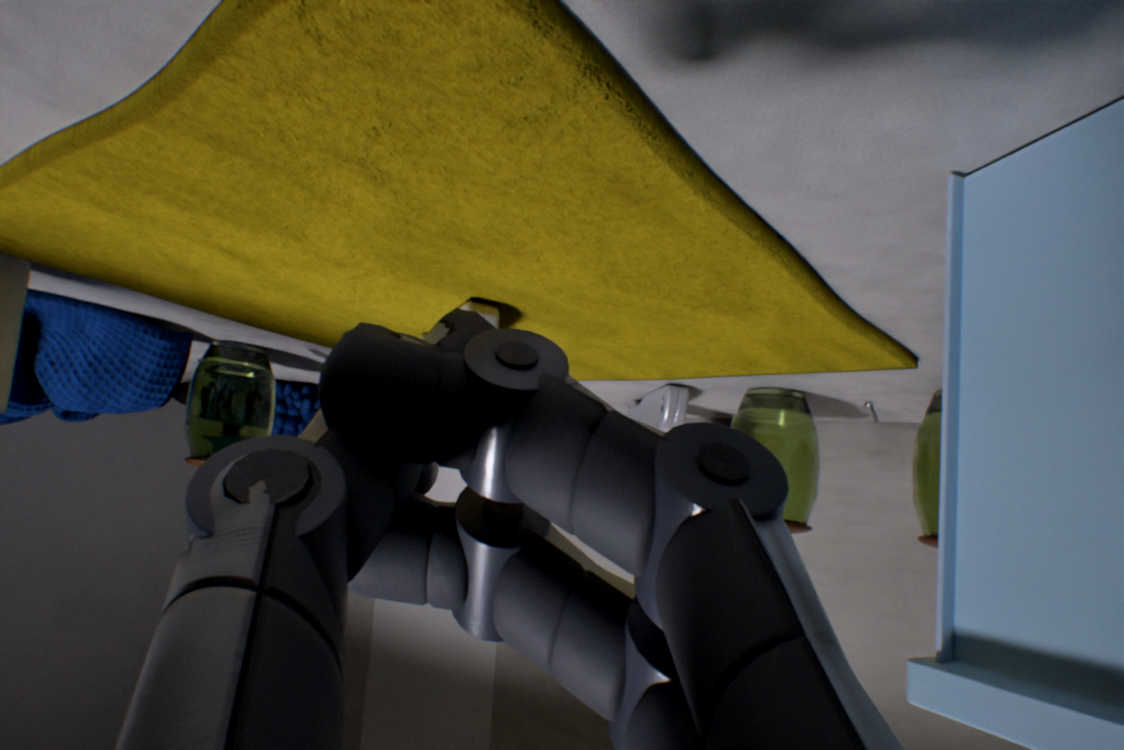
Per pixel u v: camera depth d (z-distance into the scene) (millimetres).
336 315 484
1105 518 173
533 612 113
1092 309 181
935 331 388
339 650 88
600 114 205
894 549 665
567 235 301
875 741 69
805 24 168
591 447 101
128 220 339
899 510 667
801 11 164
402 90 204
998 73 178
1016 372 200
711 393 634
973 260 218
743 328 406
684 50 183
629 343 471
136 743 70
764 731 70
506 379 107
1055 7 155
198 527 91
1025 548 191
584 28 179
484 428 109
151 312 560
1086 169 187
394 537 119
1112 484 172
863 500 685
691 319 401
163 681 74
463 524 119
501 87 197
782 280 320
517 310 423
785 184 246
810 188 247
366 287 410
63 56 217
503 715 863
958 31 165
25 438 911
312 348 633
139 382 584
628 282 351
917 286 326
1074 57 169
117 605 1001
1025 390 197
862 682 664
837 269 316
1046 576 185
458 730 893
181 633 79
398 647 962
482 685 884
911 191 241
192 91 214
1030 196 202
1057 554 183
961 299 221
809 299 341
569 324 441
